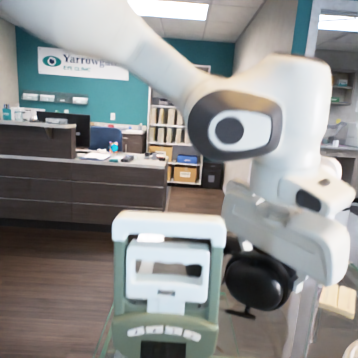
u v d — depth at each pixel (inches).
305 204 14.44
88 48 13.64
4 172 116.11
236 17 146.77
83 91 204.85
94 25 12.73
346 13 87.95
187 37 192.77
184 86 17.51
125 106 206.89
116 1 13.04
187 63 17.22
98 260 100.09
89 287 84.95
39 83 203.81
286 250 16.73
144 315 14.10
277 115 13.36
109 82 203.61
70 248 107.03
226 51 199.41
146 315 14.10
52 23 11.94
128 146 189.77
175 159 213.97
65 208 119.11
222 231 13.15
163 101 195.60
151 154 131.37
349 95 199.07
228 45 198.63
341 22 143.70
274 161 14.84
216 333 13.95
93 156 122.31
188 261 13.59
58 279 87.77
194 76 17.40
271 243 17.47
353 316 19.57
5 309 73.87
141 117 208.42
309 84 13.24
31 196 118.09
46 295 80.17
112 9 12.97
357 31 155.26
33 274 89.44
